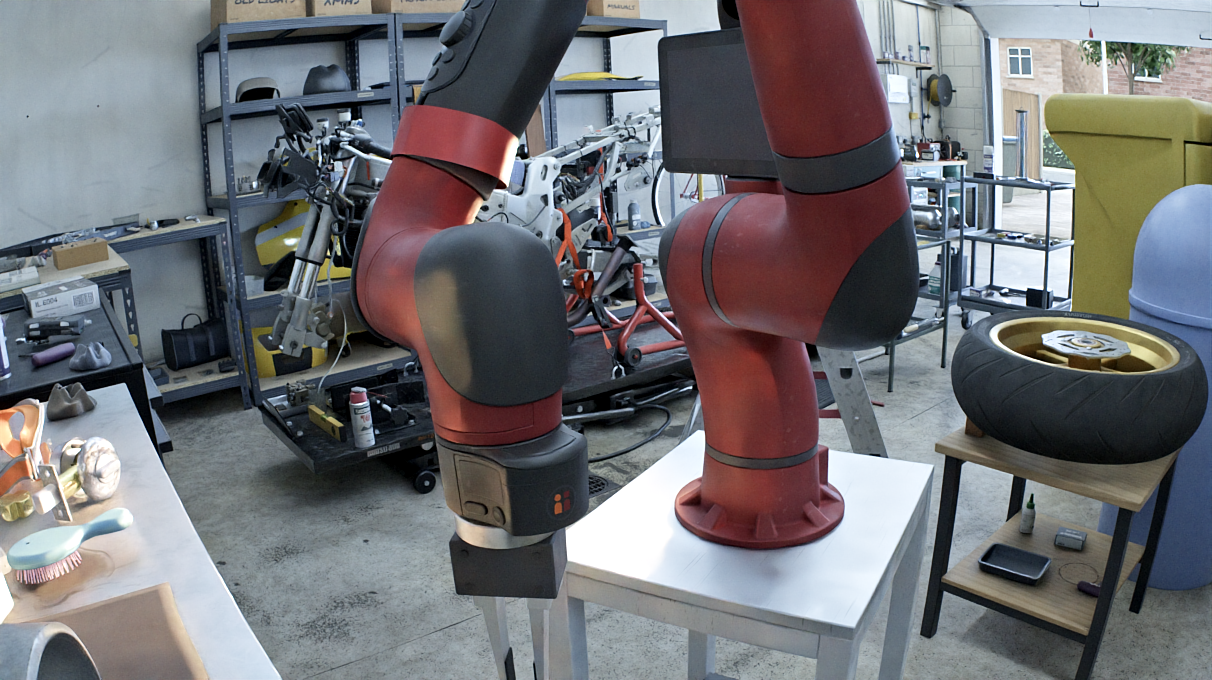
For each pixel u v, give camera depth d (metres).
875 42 7.154
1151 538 1.660
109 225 3.617
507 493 0.486
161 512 0.680
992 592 1.640
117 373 1.156
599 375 3.207
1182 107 1.883
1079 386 1.346
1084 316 1.770
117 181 3.598
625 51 5.415
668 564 0.883
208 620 0.513
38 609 0.502
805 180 0.638
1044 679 1.554
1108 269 2.347
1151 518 1.787
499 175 0.618
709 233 0.783
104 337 1.408
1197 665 1.447
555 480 0.490
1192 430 1.329
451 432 0.504
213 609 0.528
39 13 3.103
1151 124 2.020
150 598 0.530
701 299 0.811
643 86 4.801
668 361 3.344
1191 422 1.310
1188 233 1.611
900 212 0.646
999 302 4.240
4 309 1.937
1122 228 2.239
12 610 0.496
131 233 3.265
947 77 7.733
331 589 2.154
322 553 2.355
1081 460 1.381
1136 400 1.294
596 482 2.802
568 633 0.934
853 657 0.756
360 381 2.929
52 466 0.632
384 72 4.410
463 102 0.593
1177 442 1.321
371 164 2.622
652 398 3.224
